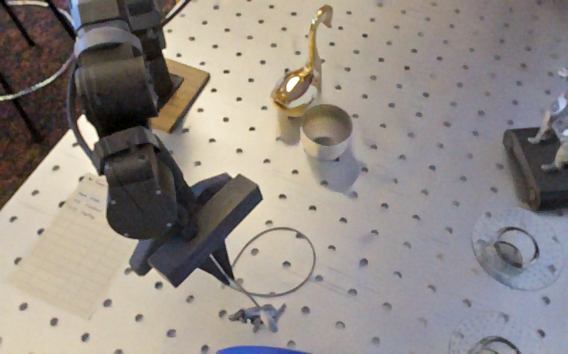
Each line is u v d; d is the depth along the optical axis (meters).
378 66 0.912
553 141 0.759
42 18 2.110
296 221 0.737
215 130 0.824
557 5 1.017
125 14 0.422
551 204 0.732
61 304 0.661
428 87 0.887
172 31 0.950
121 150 0.393
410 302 0.674
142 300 0.668
